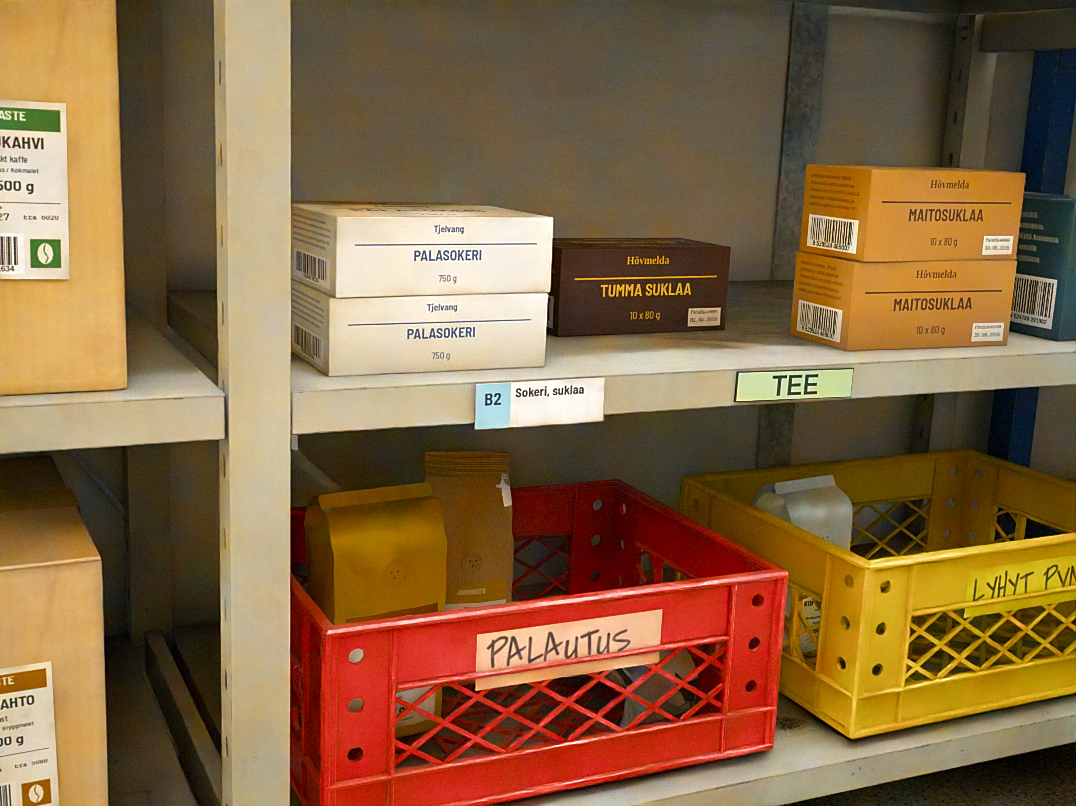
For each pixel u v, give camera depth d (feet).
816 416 5.524
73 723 2.836
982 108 5.360
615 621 3.416
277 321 2.778
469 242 3.071
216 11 2.671
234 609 2.872
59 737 2.829
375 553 3.498
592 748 3.472
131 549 4.270
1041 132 5.424
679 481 5.301
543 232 3.153
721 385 3.296
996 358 3.665
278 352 2.793
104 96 2.630
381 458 4.734
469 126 4.612
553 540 5.110
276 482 2.852
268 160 2.700
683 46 4.899
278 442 2.835
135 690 4.002
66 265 2.661
